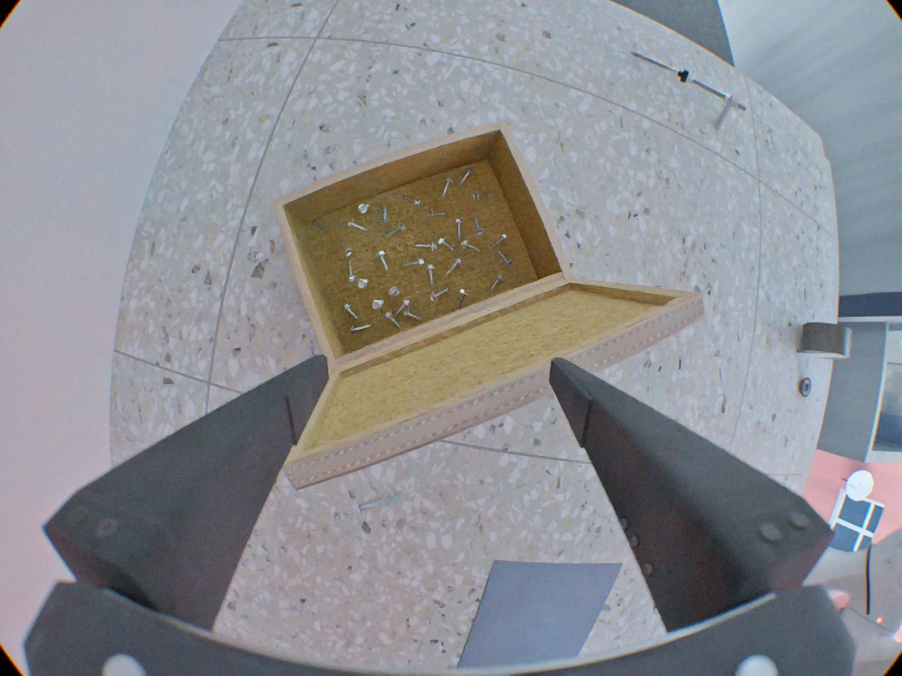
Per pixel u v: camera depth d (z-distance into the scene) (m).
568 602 0.461
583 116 0.454
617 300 0.270
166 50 0.308
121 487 0.051
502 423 0.449
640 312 0.227
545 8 0.447
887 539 0.199
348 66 0.423
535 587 0.455
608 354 0.189
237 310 0.418
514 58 0.444
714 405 0.479
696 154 0.472
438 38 0.434
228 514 0.068
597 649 0.473
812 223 0.504
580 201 0.454
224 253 0.415
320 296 0.383
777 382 0.494
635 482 0.080
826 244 0.509
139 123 0.328
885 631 0.120
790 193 0.496
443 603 0.447
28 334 0.229
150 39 0.268
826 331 0.420
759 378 0.489
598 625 0.471
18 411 0.214
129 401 0.402
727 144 0.479
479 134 0.356
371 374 0.320
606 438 0.099
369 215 0.423
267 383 0.115
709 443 0.077
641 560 0.071
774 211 0.491
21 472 0.209
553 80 0.449
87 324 0.334
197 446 0.072
